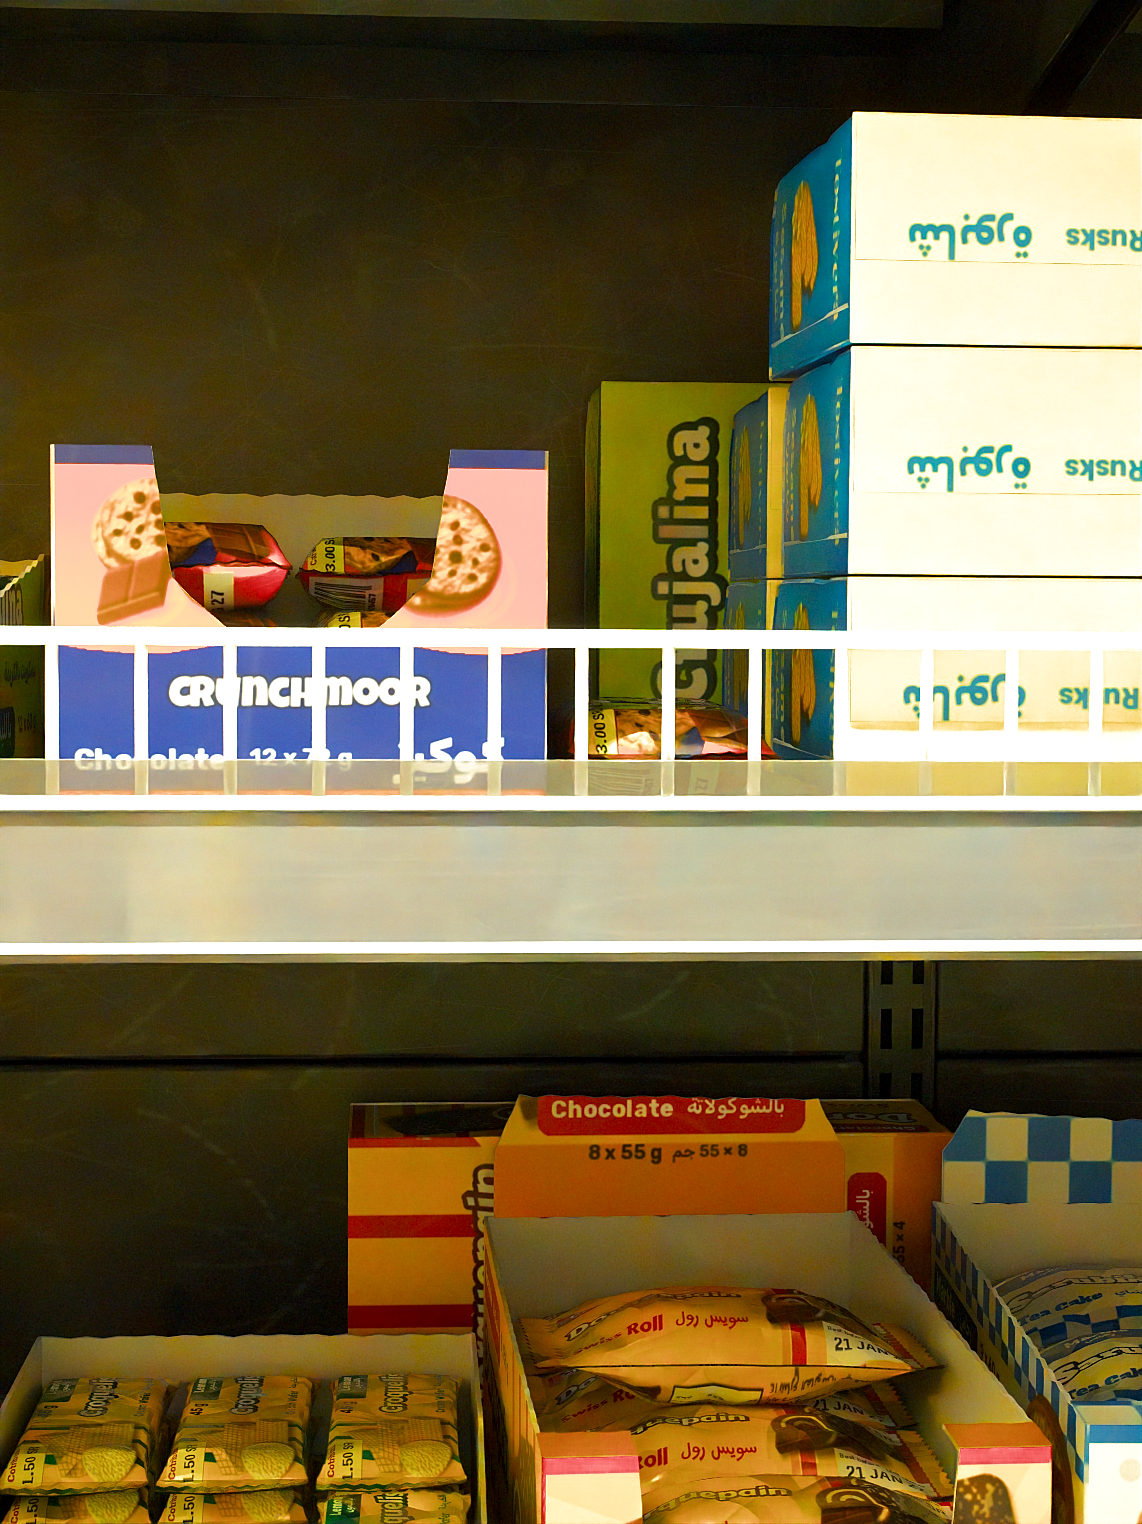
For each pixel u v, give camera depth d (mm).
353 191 1121
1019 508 741
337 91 1112
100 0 955
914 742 743
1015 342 738
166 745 719
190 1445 884
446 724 728
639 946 699
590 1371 868
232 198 1117
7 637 700
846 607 744
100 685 716
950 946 705
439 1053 1147
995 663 743
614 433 1037
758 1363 877
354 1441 889
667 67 1121
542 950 697
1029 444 739
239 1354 987
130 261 1116
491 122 1123
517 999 1148
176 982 1136
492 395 1130
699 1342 876
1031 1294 1004
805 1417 874
